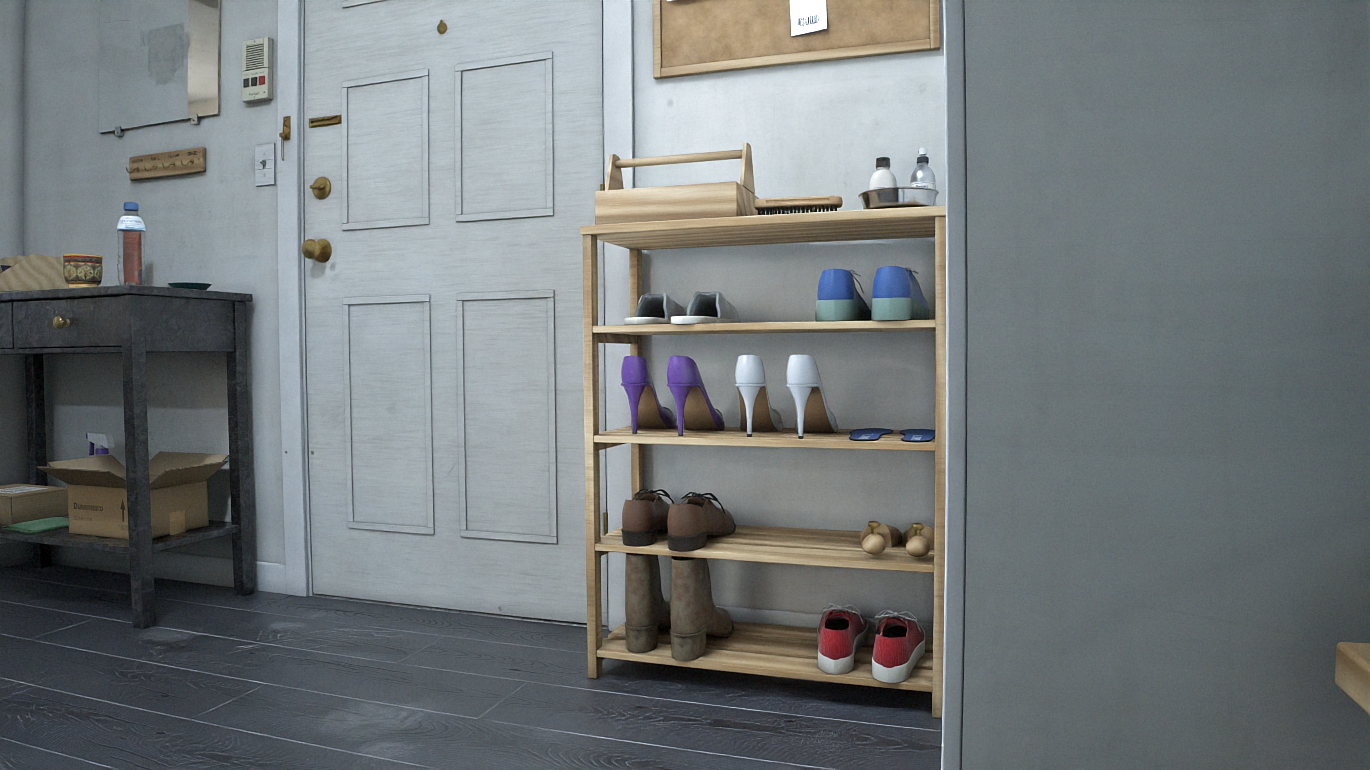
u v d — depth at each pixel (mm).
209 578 2450
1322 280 420
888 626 1696
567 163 2060
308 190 2303
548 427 2098
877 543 1567
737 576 1958
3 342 2161
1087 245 454
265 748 1410
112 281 2546
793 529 1862
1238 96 429
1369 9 408
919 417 1821
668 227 1655
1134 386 449
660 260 1991
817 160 1870
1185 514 443
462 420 2168
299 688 1678
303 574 2330
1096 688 460
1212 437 438
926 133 1797
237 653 1873
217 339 2253
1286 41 420
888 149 1823
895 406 1836
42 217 2641
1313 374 422
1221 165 432
